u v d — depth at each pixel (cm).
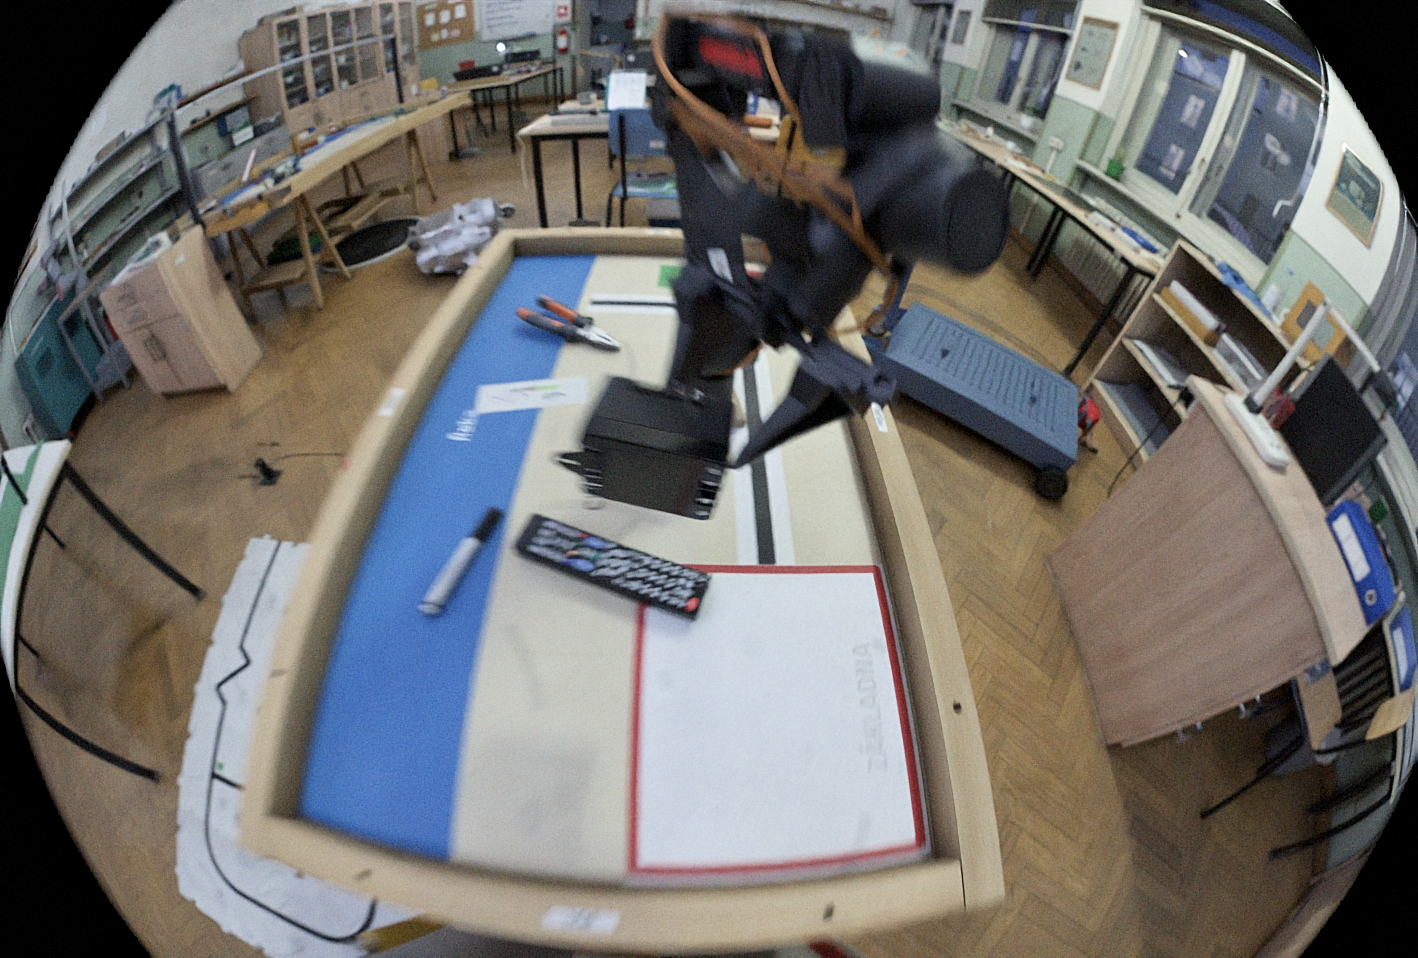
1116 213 218.9
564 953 48.9
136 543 66.5
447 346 62.5
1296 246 97.2
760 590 47.1
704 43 28.9
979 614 121.2
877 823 34.0
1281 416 69.4
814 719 39.6
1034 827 85.3
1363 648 52.9
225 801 62.1
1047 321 240.7
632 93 167.7
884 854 32.3
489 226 208.3
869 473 56.2
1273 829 68.0
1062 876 76.5
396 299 189.7
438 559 44.9
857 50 17.5
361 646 37.8
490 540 47.1
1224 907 56.2
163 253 86.5
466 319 67.7
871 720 39.7
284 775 26.9
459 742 34.6
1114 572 105.6
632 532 49.6
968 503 145.4
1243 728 96.1
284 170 121.4
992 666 111.9
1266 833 68.2
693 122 14.4
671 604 43.0
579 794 33.7
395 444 51.0
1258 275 135.7
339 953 50.2
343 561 40.8
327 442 134.3
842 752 37.9
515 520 48.9
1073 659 113.8
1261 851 64.3
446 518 48.0
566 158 338.4
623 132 139.2
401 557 44.3
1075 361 196.3
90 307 106.7
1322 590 44.4
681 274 28.7
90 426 120.1
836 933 25.3
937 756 35.6
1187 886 66.3
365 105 352.0
